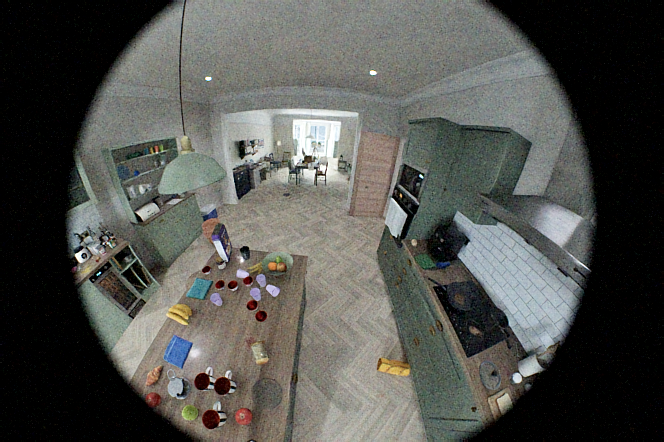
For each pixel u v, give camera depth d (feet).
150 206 4.899
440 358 2.343
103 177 2.696
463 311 2.597
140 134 4.088
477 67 2.526
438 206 4.582
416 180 4.745
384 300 6.008
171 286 4.876
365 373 3.431
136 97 3.211
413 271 4.457
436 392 1.941
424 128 4.037
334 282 6.809
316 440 1.683
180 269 5.836
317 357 3.870
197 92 6.435
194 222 7.815
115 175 3.025
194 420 0.696
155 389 0.778
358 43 3.244
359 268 7.681
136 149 4.058
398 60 3.833
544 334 1.097
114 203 3.333
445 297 3.040
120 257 3.271
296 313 2.722
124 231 3.864
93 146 2.012
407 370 3.145
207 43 2.453
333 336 4.579
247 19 1.957
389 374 3.344
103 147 2.448
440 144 3.576
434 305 3.000
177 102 5.710
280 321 2.519
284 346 2.103
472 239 3.883
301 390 2.892
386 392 2.846
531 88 1.452
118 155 3.207
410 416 2.099
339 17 2.157
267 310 2.680
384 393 2.825
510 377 1.034
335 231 10.485
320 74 6.126
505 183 2.419
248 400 1.213
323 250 8.723
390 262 6.261
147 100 3.835
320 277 7.008
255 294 2.902
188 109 6.726
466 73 3.054
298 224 10.864
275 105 8.963
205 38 2.203
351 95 8.711
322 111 18.561
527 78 1.444
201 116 8.071
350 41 3.184
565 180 0.999
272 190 16.269
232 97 8.349
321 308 5.580
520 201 1.746
